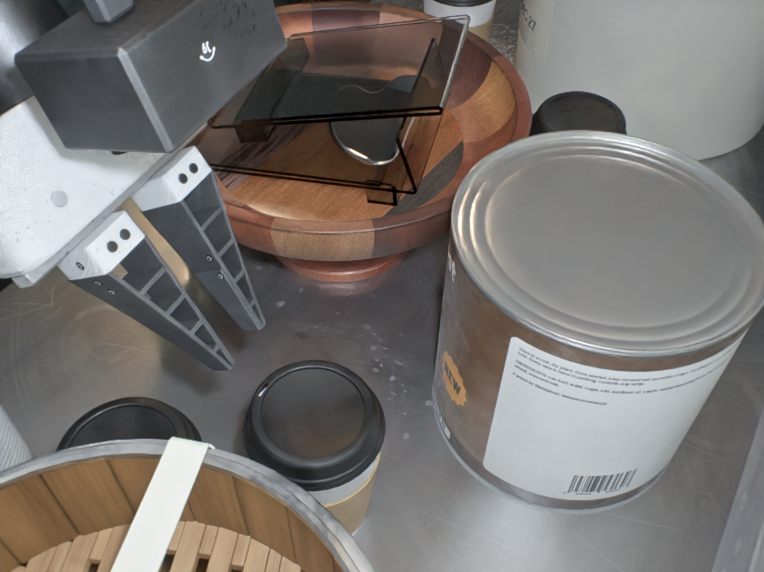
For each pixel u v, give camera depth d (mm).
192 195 329
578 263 356
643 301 341
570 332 329
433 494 437
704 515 431
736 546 375
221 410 473
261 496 230
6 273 261
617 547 418
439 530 423
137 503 255
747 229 373
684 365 330
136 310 301
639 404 348
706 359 334
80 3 1627
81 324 518
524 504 432
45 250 257
